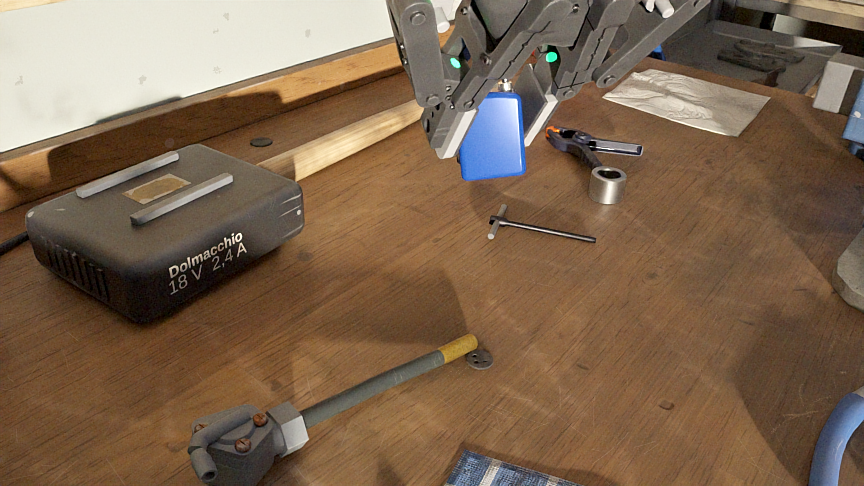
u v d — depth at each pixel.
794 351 0.446
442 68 0.256
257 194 0.486
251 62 0.712
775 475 0.359
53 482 0.335
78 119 0.589
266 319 0.449
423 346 0.434
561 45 0.272
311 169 0.611
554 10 0.235
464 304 0.473
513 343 0.440
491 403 0.395
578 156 0.670
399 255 0.520
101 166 0.600
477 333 0.447
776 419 0.394
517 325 0.456
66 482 0.336
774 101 0.852
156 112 0.628
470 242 0.540
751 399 0.407
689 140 0.733
